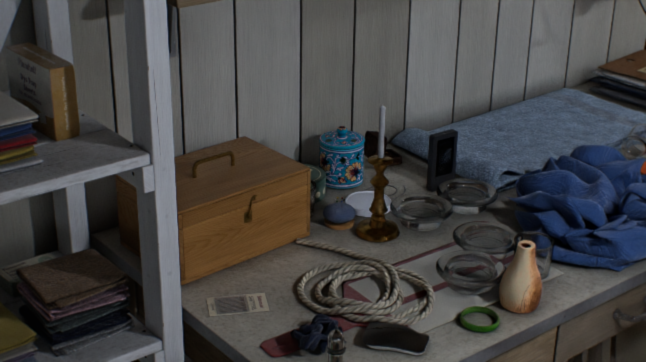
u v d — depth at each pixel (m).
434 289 1.918
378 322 1.789
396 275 1.918
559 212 2.073
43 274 1.767
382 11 2.391
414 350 1.723
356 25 2.356
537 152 2.452
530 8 2.712
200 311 1.842
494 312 1.830
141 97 1.598
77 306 1.715
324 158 2.292
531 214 2.065
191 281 1.933
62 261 1.807
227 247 1.965
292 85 2.299
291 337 1.766
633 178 2.210
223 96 2.191
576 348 1.979
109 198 2.100
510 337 1.786
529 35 2.747
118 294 1.756
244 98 2.228
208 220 1.911
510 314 1.848
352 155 2.276
